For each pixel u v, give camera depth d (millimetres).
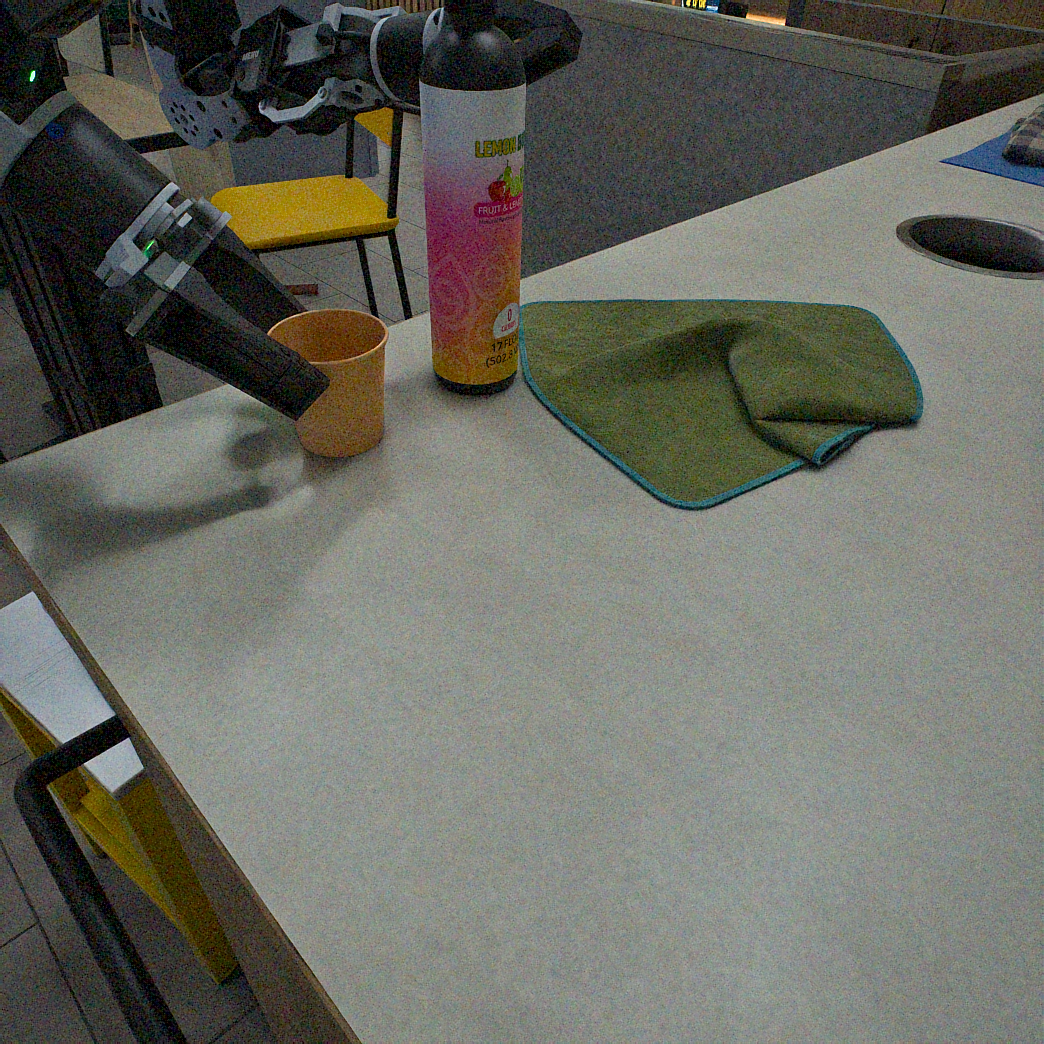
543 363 512
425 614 341
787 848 264
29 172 327
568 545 378
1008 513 407
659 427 457
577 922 243
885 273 650
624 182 2041
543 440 447
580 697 309
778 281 631
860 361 526
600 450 437
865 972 234
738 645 332
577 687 313
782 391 456
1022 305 608
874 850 264
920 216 758
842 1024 224
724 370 508
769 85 1614
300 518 389
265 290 430
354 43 605
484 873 254
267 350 357
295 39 626
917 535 391
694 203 1881
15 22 308
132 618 335
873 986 231
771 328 489
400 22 577
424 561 367
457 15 370
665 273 638
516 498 406
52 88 570
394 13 600
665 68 1808
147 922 1108
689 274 637
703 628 339
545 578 361
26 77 331
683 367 501
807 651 331
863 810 275
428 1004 225
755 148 1693
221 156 3005
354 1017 222
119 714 322
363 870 254
